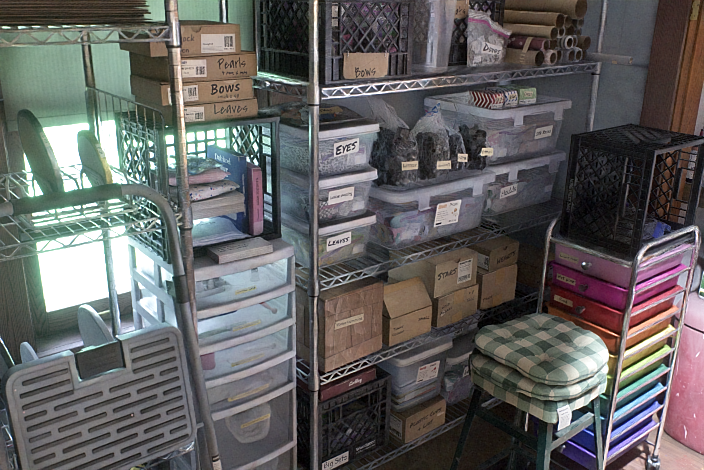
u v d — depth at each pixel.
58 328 2.040
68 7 1.246
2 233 1.782
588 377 2.015
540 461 2.022
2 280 1.814
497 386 2.078
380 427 2.304
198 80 1.657
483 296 2.366
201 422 1.548
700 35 2.321
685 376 2.669
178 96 1.401
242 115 1.758
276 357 1.916
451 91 2.679
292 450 2.071
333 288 1.986
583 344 2.094
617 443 2.509
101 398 1.369
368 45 1.765
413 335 2.193
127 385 1.396
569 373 1.940
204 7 2.020
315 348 1.938
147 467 1.598
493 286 2.386
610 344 2.203
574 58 2.314
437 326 2.252
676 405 2.733
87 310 1.585
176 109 1.408
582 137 2.163
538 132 2.420
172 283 1.467
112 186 1.356
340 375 2.028
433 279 2.196
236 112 1.744
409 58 1.861
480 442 2.735
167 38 1.352
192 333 1.483
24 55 1.761
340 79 1.737
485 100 2.275
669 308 2.388
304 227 1.884
